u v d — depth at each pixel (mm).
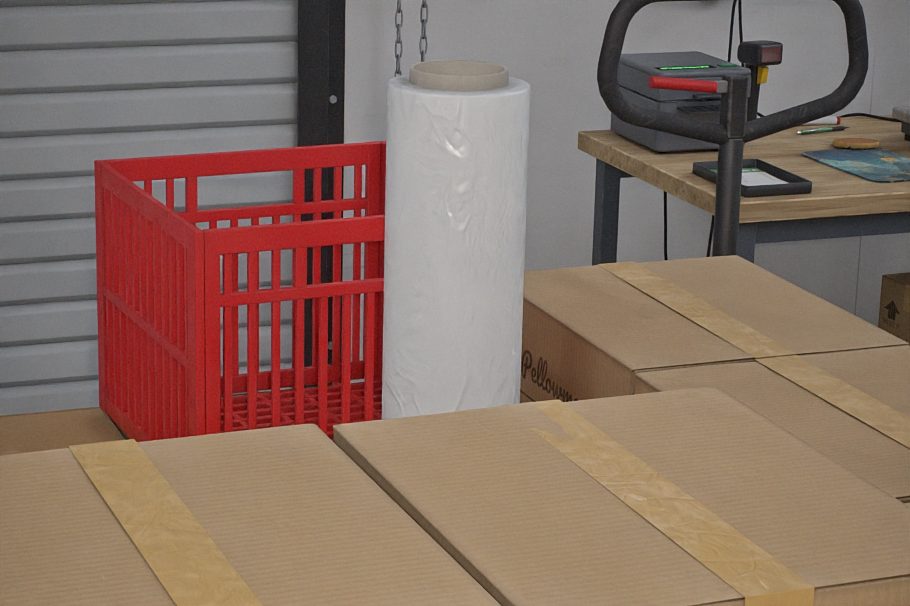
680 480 1531
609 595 1336
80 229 4547
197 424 2065
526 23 4844
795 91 5131
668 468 1554
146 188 2327
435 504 1476
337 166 2414
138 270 2213
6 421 2350
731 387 2134
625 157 4350
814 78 5140
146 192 2165
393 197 1868
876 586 1371
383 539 1413
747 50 4517
